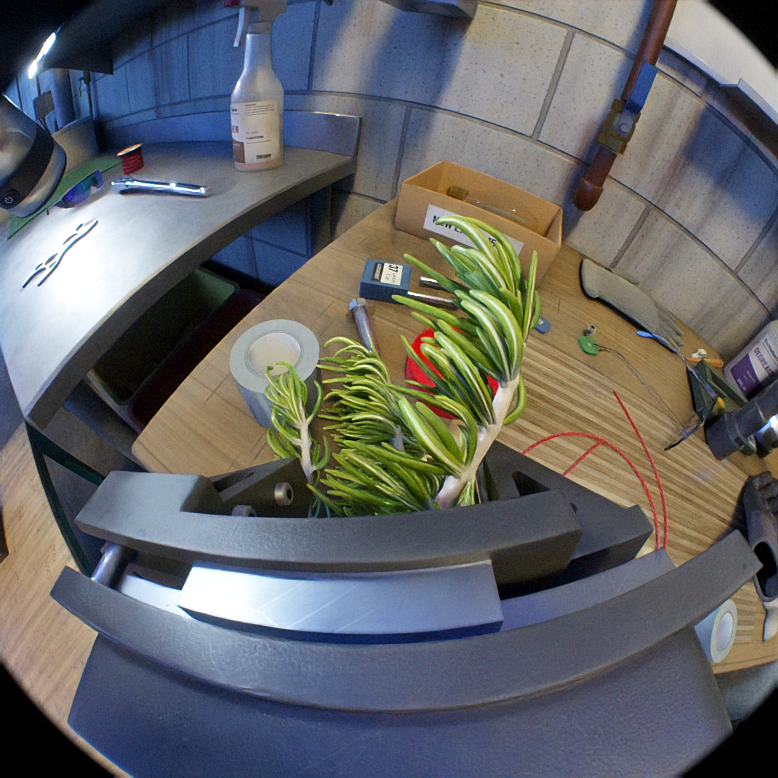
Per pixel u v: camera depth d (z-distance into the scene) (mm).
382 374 165
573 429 237
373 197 542
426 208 327
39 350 170
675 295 393
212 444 188
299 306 269
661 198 304
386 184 510
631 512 53
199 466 178
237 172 395
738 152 168
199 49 331
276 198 362
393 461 77
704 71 114
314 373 178
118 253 257
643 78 157
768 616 110
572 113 287
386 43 295
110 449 903
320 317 265
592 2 131
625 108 205
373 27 275
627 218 359
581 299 353
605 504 58
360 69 345
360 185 531
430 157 439
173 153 476
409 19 251
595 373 279
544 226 404
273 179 382
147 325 764
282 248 745
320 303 274
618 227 378
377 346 242
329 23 278
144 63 351
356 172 512
